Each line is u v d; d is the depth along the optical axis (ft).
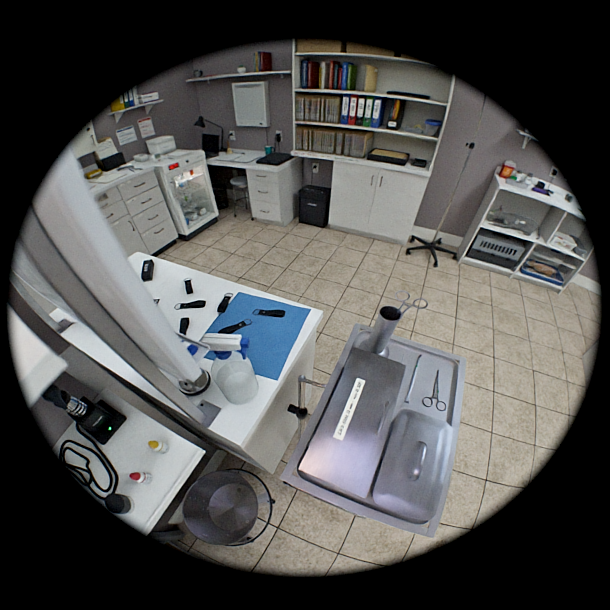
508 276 7.934
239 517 3.399
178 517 3.320
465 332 6.289
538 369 5.469
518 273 7.627
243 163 8.318
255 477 3.697
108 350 2.385
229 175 10.988
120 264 0.616
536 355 5.752
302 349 2.534
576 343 5.967
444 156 7.180
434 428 1.703
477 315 6.705
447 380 2.153
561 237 6.633
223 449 4.367
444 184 7.783
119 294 0.689
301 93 6.955
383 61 5.809
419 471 1.445
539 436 4.348
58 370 0.539
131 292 0.677
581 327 6.377
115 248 0.587
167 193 7.664
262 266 8.127
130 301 0.695
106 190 5.920
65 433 1.416
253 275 7.804
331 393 2.034
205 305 2.836
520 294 7.338
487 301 7.097
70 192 0.441
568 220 6.558
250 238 9.312
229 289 3.026
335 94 7.060
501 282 7.725
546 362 5.596
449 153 7.055
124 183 6.285
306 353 2.940
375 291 7.338
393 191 7.636
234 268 8.044
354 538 3.397
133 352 1.094
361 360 2.000
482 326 6.429
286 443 4.115
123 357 1.057
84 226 0.501
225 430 1.899
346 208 8.731
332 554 3.224
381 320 1.943
